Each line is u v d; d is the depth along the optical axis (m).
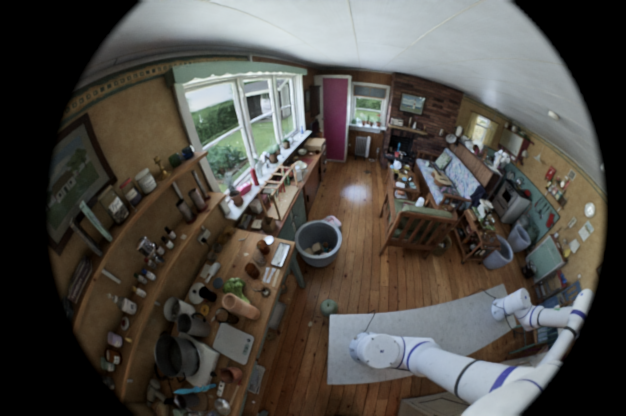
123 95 0.188
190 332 0.447
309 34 0.632
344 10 0.326
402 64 1.334
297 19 0.405
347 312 1.452
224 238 0.994
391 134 3.067
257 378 0.774
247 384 0.423
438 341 0.616
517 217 1.982
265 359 0.920
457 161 2.361
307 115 2.555
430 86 2.092
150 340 0.351
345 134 3.157
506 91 0.583
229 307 0.481
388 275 1.736
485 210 1.627
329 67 2.445
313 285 1.678
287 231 1.465
